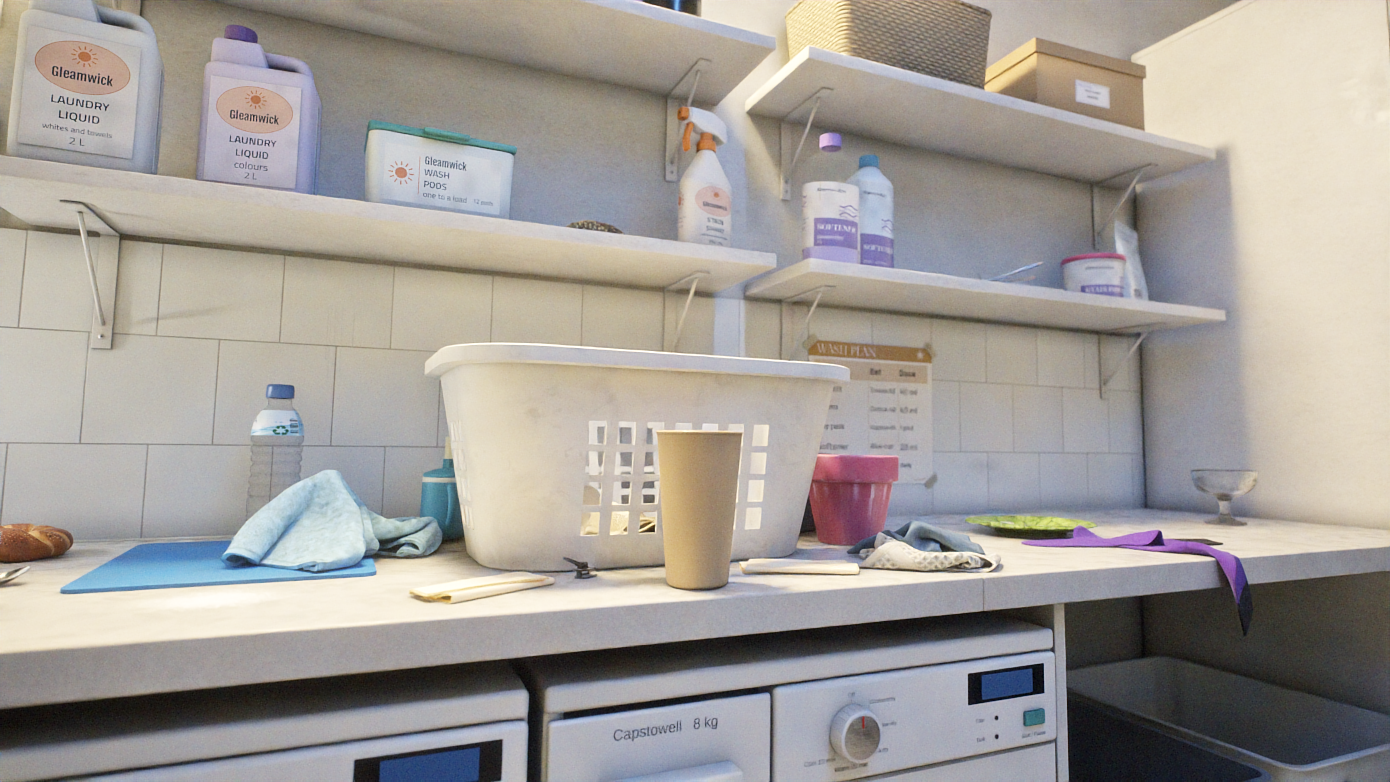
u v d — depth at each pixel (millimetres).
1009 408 1723
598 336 1348
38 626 578
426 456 1219
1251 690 1576
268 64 1065
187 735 566
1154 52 1915
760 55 1287
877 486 1092
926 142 1647
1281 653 1564
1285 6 1639
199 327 1108
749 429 932
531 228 1073
